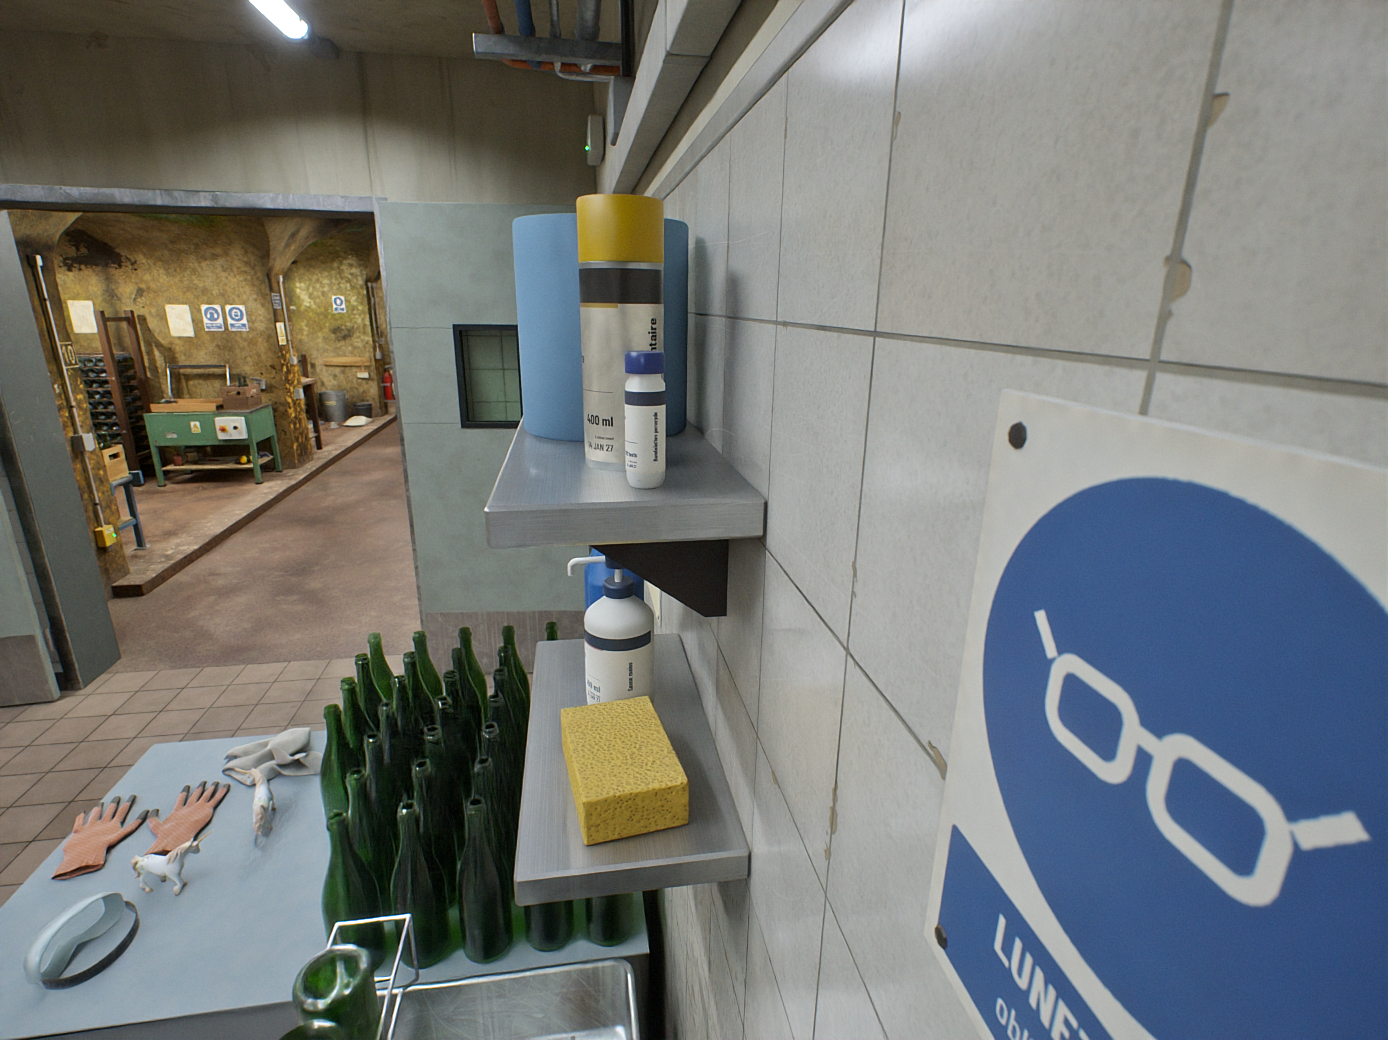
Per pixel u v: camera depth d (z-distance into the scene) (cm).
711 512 47.7
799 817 43.7
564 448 63.1
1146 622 15.8
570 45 126.9
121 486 669.8
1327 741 12.0
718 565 61.8
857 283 31.8
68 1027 108.4
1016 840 20.9
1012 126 20.4
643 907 131.1
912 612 27.7
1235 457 13.5
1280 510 12.7
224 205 291.0
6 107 271.1
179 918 127.6
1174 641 15.1
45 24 258.7
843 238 33.3
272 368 712.4
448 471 325.4
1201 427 14.6
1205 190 14.3
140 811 153.9
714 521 47.9
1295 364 12.7
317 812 154.2
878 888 32.0
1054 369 19.0
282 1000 113.0
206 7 241.6
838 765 36.6
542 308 63.5
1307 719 12.4
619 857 56.2
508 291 303.4
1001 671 21.4
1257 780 13.3
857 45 30.9
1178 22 14.8
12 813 259.3
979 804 22.8
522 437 67.9
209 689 342.4
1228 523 13.7
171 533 539.6
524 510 45.6
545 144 304.7
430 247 296.4
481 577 341.9
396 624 412.7
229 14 247.4
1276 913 13.0
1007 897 21.5
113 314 675.8
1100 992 17.7
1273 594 12.9
